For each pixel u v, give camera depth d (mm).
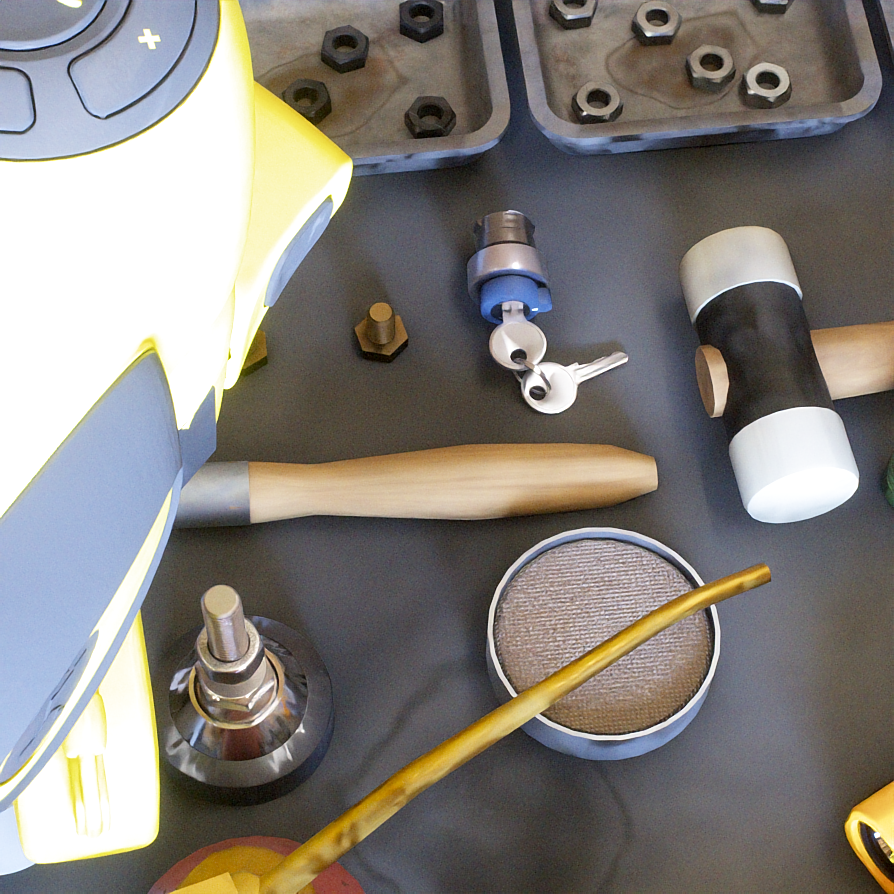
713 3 843
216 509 719
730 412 729
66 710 398
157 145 339
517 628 700
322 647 715
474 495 725
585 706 688
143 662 516
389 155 779
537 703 535
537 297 759
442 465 728
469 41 825
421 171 808
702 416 758
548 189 804
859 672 712
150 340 383
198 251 378
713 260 746
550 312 778
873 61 802
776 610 722
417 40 830
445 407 759
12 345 342
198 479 719
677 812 688
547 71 822
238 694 660
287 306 779
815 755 698
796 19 839
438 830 685
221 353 457
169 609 721
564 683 533
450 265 788
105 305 355
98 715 492
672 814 688
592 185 805
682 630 701
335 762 695
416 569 729
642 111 817
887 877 673
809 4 841
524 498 727
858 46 805
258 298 485
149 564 411
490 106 792
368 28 835
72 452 360
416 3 831
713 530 737
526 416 757
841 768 696
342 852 553
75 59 342
